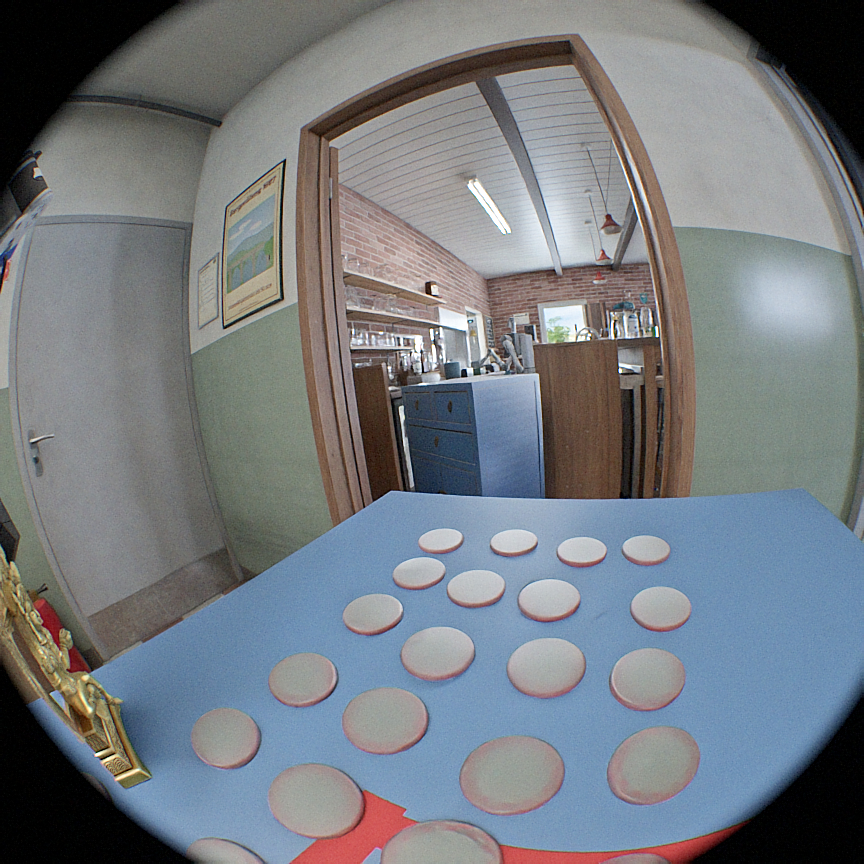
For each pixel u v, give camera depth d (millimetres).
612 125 511
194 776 65
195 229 1201
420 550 376
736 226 425
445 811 80
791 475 468
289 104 819
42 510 535
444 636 224
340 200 2370
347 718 145
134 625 847
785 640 101
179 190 1057
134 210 843
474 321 6184
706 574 220
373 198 2744
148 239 978
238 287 1072
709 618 169
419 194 2798
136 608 892
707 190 432
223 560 1448
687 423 583
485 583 289
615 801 63
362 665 201
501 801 81
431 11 482
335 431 1056
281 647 214
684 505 360
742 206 397
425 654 205
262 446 1172
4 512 52
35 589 384
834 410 373
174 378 1256
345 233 2476
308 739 127
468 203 3095
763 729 51
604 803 64
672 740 84
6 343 336
